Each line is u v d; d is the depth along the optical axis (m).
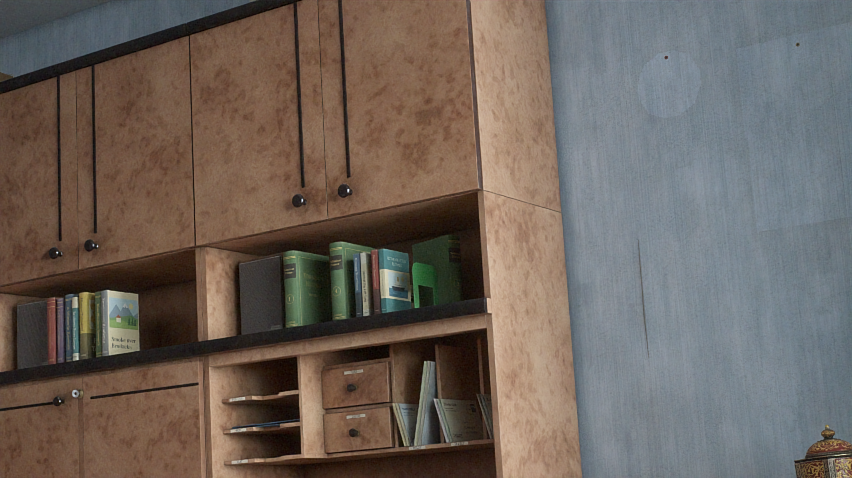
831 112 3.393
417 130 3.528
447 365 3.655
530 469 3.407
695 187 3.563
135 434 3.928
